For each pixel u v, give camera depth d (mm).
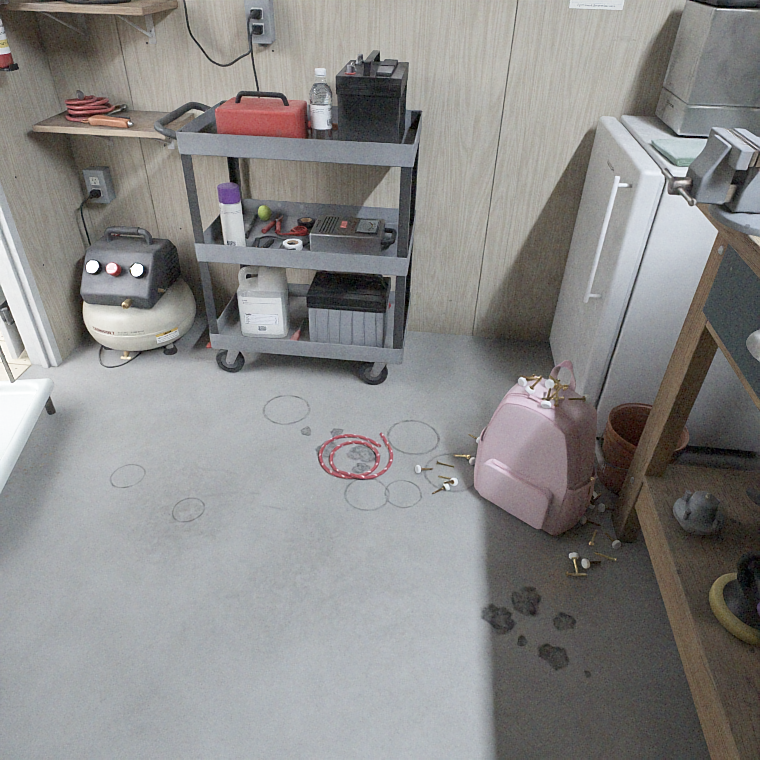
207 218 2222
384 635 1353
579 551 1552
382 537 1574
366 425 1934
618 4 1695
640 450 1470
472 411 2004
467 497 1694
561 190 2015
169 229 2266
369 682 1267
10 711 1204
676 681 1284
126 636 1337
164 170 2133
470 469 1784
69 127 1828
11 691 1235
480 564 1513
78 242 2214
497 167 1995
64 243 2131
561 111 1874
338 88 1580
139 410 1969
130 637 1336
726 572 1215
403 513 1642
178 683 1256
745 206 961
